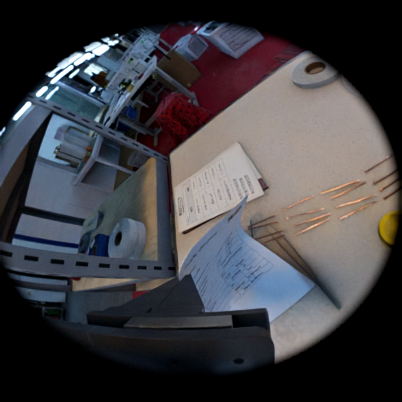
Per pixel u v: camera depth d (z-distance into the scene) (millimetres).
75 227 2197
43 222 1945
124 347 51
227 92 1860
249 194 303
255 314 61
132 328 60
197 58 2925
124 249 421
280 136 308
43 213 864
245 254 261
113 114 2101
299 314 196
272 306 215
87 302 2588
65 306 3443
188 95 2199
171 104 1588
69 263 262
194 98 2246
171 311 78
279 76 357
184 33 4969
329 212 216
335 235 203
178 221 413
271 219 270
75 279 726
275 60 1494
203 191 388
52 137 4389
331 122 249
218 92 1988
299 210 245
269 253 245
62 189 2310
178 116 1680
